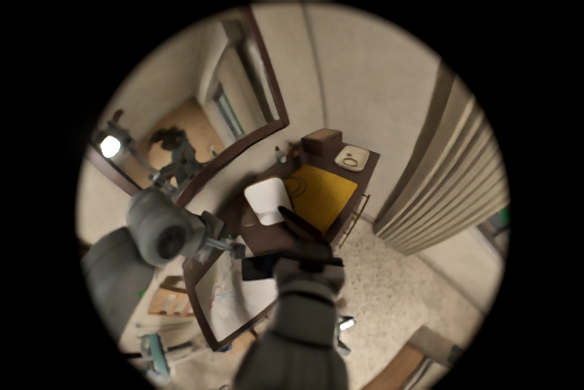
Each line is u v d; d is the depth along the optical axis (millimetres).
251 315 204
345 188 336
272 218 314
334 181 363
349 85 277
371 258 880
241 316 204
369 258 887
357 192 318
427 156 225
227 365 427
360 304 691
